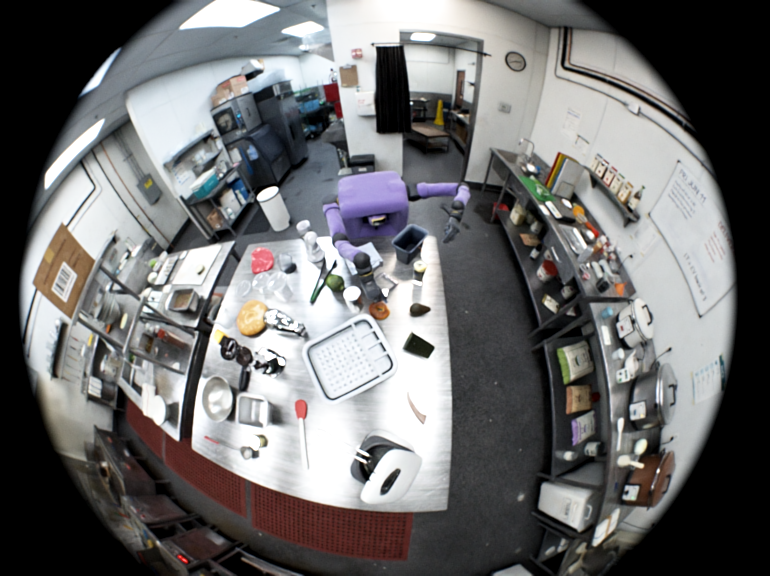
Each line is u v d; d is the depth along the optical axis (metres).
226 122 2.036
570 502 0.495
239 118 2.110
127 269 1.044
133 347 0.934
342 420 0.789
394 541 0.891
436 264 1.166
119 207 1.412
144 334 1.019
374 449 0.677
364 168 2.625
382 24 0.916
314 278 1.174
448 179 3.182
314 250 1.172
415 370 0.883
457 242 2.390
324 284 1.147
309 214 2.870
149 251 2.023
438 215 2.662
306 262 1.241
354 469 0.558
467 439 1.349
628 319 0.653
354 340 0.929
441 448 0.698
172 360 0.896
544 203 1.405
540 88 1.203
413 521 1.005
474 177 2.820
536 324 1.783
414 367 0.890
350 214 1.095
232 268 2.468
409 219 2.641
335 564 0.730
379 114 2.037
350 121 2.200
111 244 1.410
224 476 1.151
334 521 1.017
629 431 0.415
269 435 0.748
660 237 0.456
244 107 2.098
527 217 2.131
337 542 0.888
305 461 0.681
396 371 0.887
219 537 0.605
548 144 1.627
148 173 1.863
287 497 1.122
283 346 0.975
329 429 0.770
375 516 1.047
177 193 1.801
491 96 1.600
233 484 1.127
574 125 1.038
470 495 1.076
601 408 1.003
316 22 1.172
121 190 1.336
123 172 1.226
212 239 2.730
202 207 2.375
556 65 0.687
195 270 1.209
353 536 0.937
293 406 0.823
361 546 0.867
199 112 1.557
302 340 0.987
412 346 0.862
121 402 1.328
